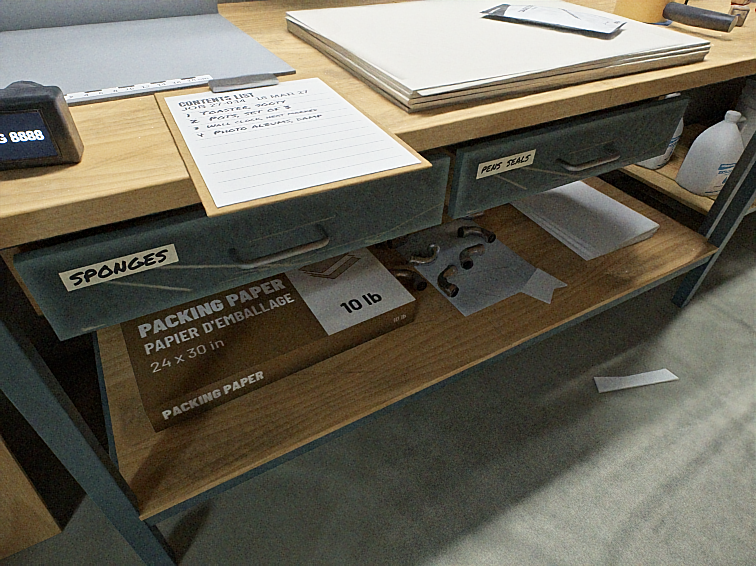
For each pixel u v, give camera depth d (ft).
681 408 4.278
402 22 2.743
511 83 2.123
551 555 3.317
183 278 1.780
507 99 2.129
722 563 3.311
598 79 2.381
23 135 1.446
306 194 1.441
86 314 1.670
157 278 1.726
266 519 3.440
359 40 2.422
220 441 2.973
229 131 1.742
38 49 2.407
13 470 2.998
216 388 3.053
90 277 1.595
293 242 1.938
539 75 2.183
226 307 3.526
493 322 3.839
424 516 3.491
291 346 3.258
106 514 2.467
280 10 3.311
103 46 2.479
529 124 2.160
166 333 3.313
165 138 1.721
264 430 3.041
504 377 4.481
